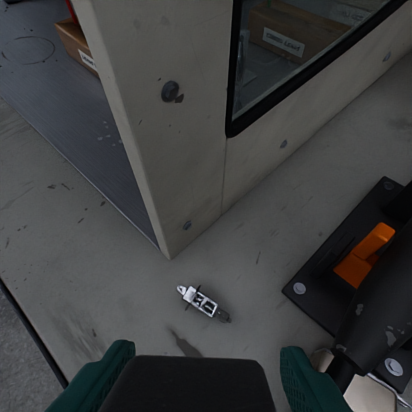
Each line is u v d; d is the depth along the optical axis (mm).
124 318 250
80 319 251
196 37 129
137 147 146
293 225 293
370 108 380
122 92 119
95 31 100
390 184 306
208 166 211
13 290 266
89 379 119
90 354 237
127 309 254
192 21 122
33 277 271
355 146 347
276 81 409
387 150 342
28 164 344
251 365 65
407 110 376
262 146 261
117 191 316
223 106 177
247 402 52
